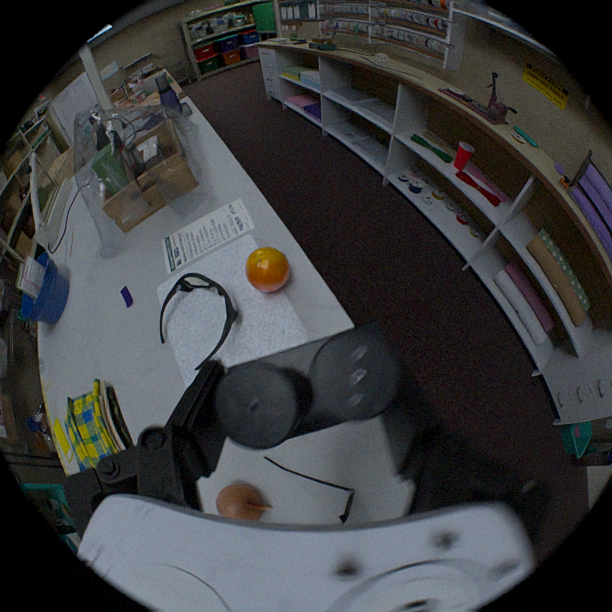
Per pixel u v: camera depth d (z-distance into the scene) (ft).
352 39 3.772
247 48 10.397
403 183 5.276
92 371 1.347
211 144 2.186
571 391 2.642
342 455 1.137
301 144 6.524
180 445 0.209
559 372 2.949
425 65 3.047
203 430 0.239
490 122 2.340
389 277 4.750
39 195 4.233
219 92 9.325
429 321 4.380
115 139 1.345
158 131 1.948
